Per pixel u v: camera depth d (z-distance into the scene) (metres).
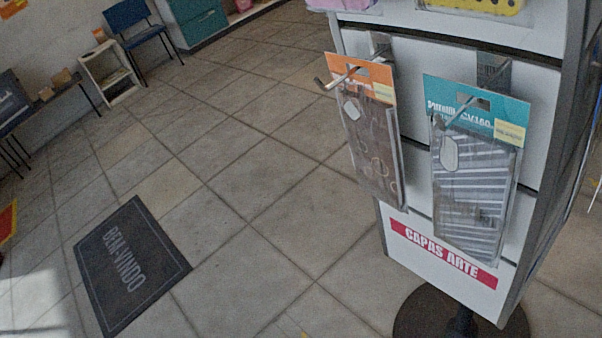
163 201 1.856
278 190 1.659
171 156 2.176
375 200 0.567
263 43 3.198
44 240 1.941
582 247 1.003
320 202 1.528
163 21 3.597
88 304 1.451
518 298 0.481
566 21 0.192
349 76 0.357
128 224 1.793
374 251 1.272
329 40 2.809
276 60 2.797
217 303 1.291
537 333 0.873
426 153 0.403
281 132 2.004
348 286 1.198
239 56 3.124
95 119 3.180
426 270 0.584
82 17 3.027
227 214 1.638
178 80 3.162
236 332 1.179
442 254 0.510
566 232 1.065
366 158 0.421
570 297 0.906
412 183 0.462
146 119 2.736
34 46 2.820
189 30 3.444
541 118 0.256
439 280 0.569
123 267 1.562
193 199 1.793
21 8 2.591
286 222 1.500
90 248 1.739
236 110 2.357
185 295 1.357
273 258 1.379
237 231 1.540
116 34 3.213
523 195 0.320
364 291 1.166
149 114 2.791
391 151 0.372
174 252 1.545
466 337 0.899
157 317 1.309
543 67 0.230
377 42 0.347
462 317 0.831
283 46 2.990
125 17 3.202
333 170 1.653
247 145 2.008
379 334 1.040
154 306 1.354
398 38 0.326
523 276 0.387
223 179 1.842
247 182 1.767
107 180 2.219
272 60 2.821
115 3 3.187
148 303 1.367
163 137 2.402
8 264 1.876
